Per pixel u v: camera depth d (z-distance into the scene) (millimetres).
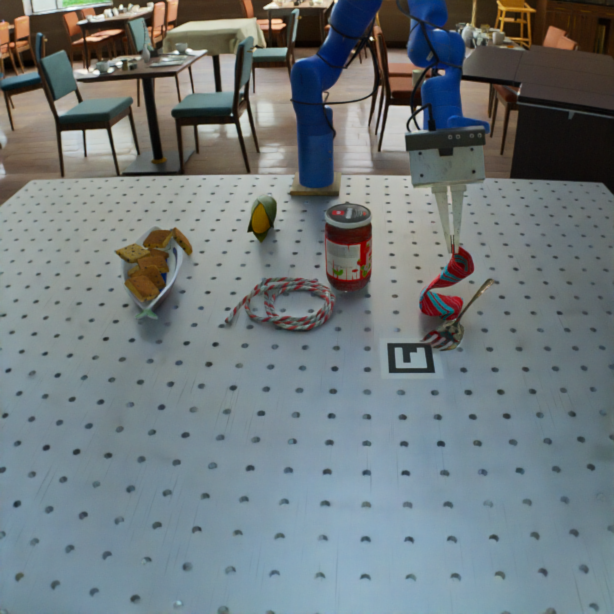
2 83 4658
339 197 1384
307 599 529
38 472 655
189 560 564
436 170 920
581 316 955
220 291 1031
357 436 732
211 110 3391
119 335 914
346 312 975
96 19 6567
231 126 4534
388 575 554
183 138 4300
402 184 1454
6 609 484
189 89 5761
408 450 710
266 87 5707
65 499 622
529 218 1288
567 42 3624
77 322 943
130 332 922
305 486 661
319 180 1389
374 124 4528
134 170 3674
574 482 650
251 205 1349
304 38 7796
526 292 1023
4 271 1091
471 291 1028
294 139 4208
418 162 926
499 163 3789
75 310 974
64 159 3999
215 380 825
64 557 551
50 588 515
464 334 919
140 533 590
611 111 1868
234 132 4391
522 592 527
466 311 974
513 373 834
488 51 2794
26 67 7970
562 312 967
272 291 1031
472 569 556
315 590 538
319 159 1360
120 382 814
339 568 562
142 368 844
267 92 5516
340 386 817
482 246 1173
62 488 637
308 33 7754
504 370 840
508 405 775
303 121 1313
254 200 1374
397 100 3762
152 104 3568
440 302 989
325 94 5401
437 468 683
